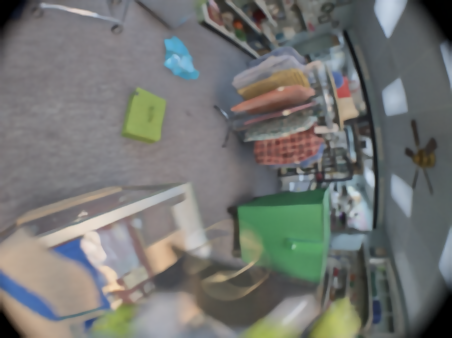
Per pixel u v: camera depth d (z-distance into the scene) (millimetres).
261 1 1711
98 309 186
